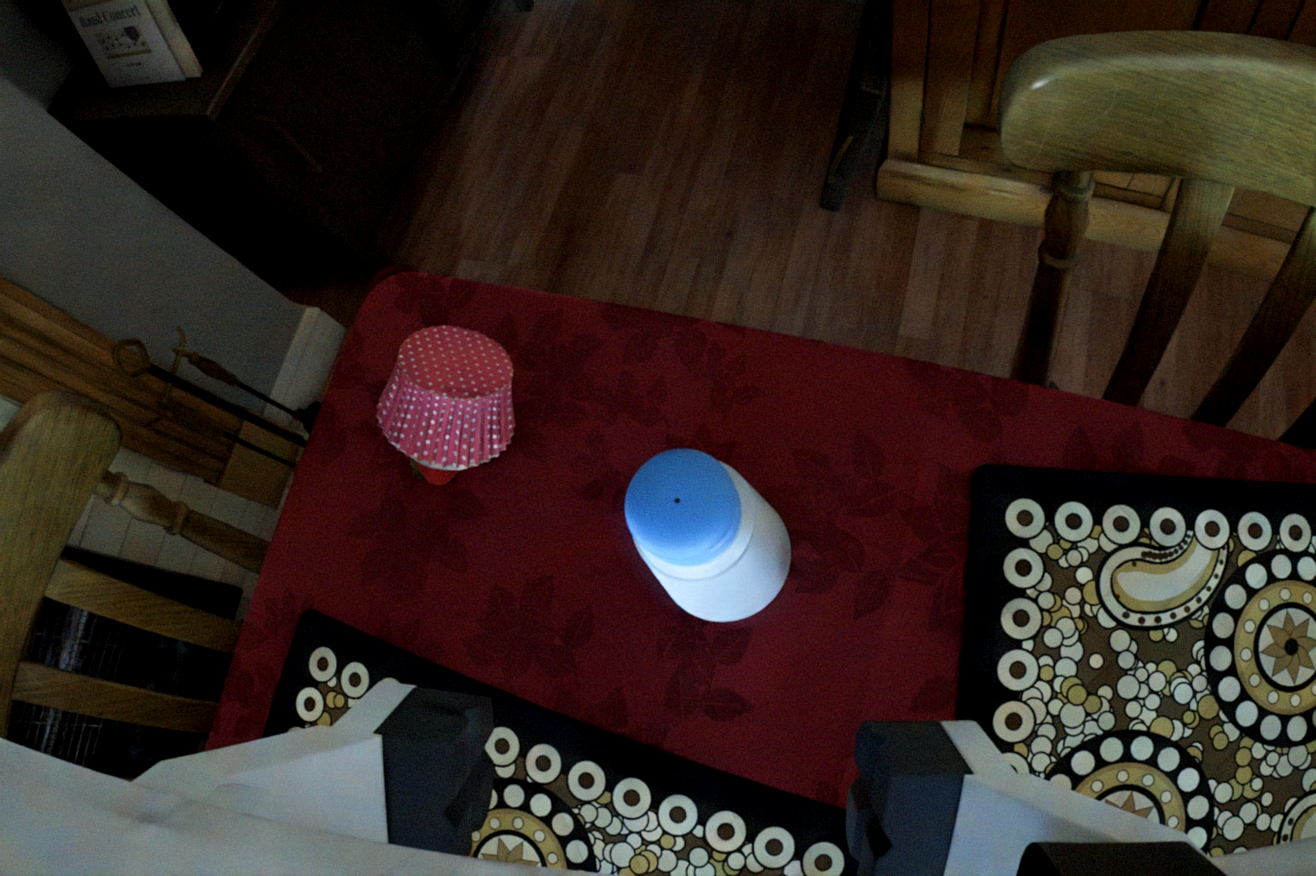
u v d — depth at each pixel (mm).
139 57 910
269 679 397
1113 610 303
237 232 1298
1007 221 1155
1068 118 335
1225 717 274
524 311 429
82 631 930
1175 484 311
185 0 870
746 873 307
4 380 770
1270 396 963
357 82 1142
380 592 397
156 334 1025
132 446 978
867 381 368
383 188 1269
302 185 1092
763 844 310
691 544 254
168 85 932
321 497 425
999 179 1083
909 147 1095
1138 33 299
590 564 374
